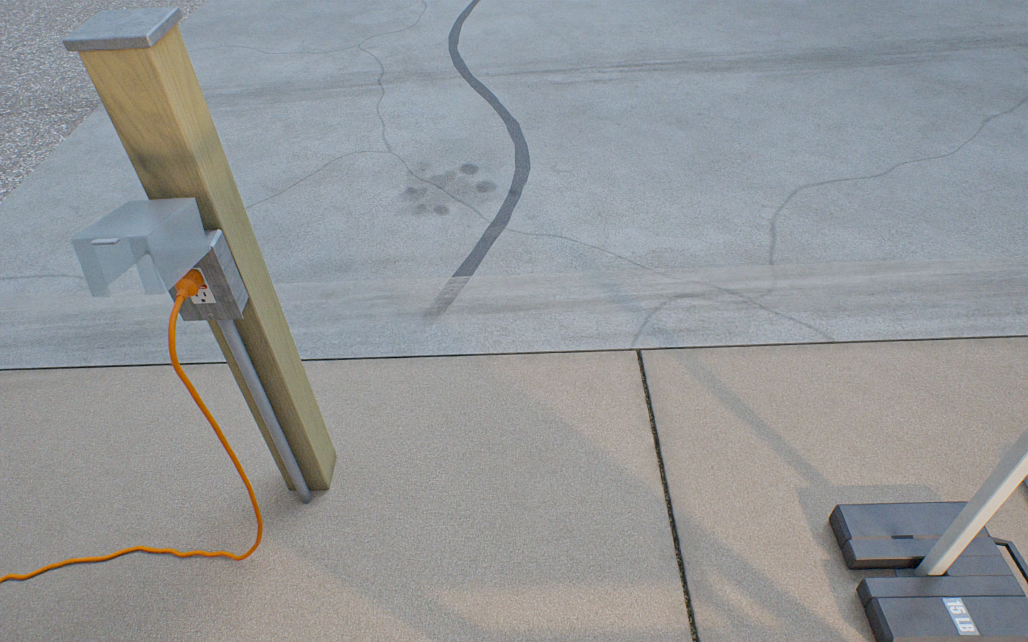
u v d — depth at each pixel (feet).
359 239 6.895
